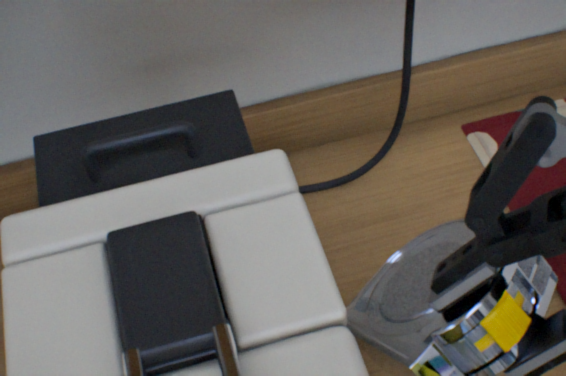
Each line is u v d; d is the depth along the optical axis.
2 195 0.648
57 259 0.363
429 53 0.688
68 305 0.346
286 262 0.354
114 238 0.355
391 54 0.676
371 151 0.706
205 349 0.329
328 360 0.322
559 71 0.728
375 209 0.663
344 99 0.676
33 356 0.331
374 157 0.678
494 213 0.321
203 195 0.382
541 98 0.313
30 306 0.347
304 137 0.699
